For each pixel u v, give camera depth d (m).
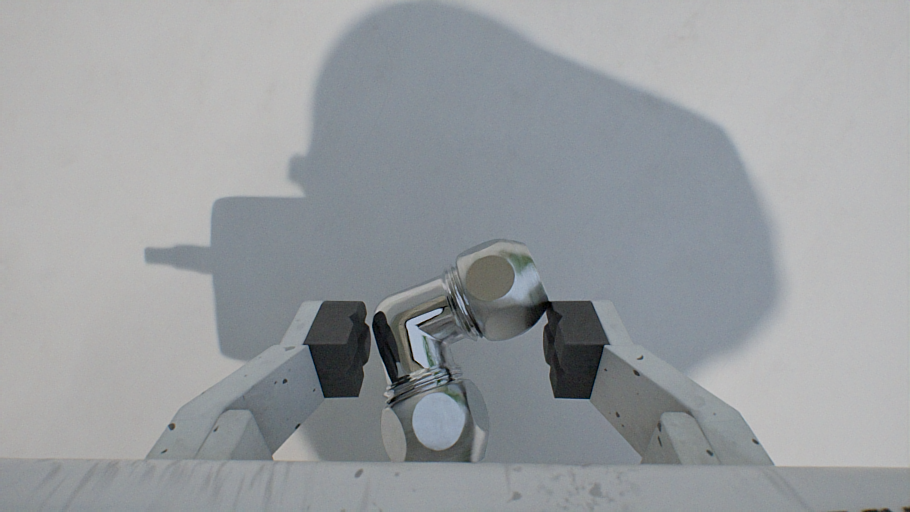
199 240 0.191
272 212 0.188
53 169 0.204
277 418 0.082
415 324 0.094
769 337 0.158
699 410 0.067
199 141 0.196
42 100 0.209
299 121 0.190
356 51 0.190
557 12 0.180
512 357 0.168
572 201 0.172
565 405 0.164
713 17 0.172
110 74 0.205
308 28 0.194
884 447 0.149
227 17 0.200
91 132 0.203
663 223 0.166
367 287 0.179
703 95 0.169
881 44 0.163
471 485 0.050
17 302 0.199
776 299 0.158
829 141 0.162
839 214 0.159
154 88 0.202
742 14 0.170
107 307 0.193
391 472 0.052
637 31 0.175
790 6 0.168
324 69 0.191
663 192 0.167
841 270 0.157
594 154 0.172
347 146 0.186
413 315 0.094
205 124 0.196
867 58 0.163
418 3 0.189
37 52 0.212
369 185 0.183
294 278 0.183
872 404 0.151
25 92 0.211
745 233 0.162
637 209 0.168
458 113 0.181
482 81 0.181
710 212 0.164
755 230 0.162
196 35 0.201
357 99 0.188
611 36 0.176
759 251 0.161
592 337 0.084
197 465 0.054
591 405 0.163
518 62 0.180
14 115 0.210
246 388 0.073
